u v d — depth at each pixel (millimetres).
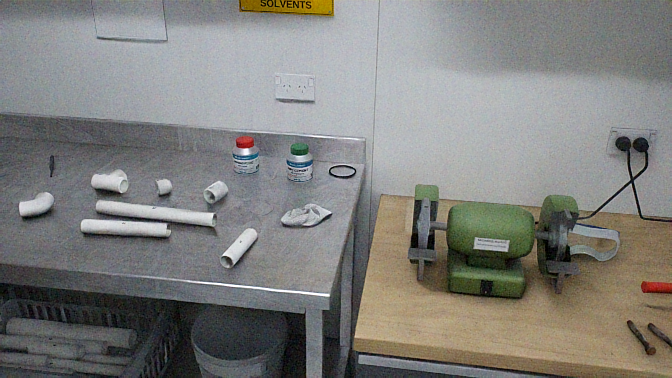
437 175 1842
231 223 1523
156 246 1427
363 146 1812
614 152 1722
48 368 1911
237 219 1541
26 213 1516
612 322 1366
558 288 1369
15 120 1948
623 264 1568
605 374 1256
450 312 1387
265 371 1720
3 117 1949
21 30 1833
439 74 1707
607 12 1575
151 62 1817
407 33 1670
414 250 1391
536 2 1588
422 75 1715
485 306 1408
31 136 1965
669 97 1645
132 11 1749
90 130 1924
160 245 1431
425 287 1468
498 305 1412
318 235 1478
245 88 1809
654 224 1748
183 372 1975
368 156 1848
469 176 1828
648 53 1604
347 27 1687
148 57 1812
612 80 1647
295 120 1831
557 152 1756
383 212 1787
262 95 1811
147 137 1905
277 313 1863
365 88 1756
